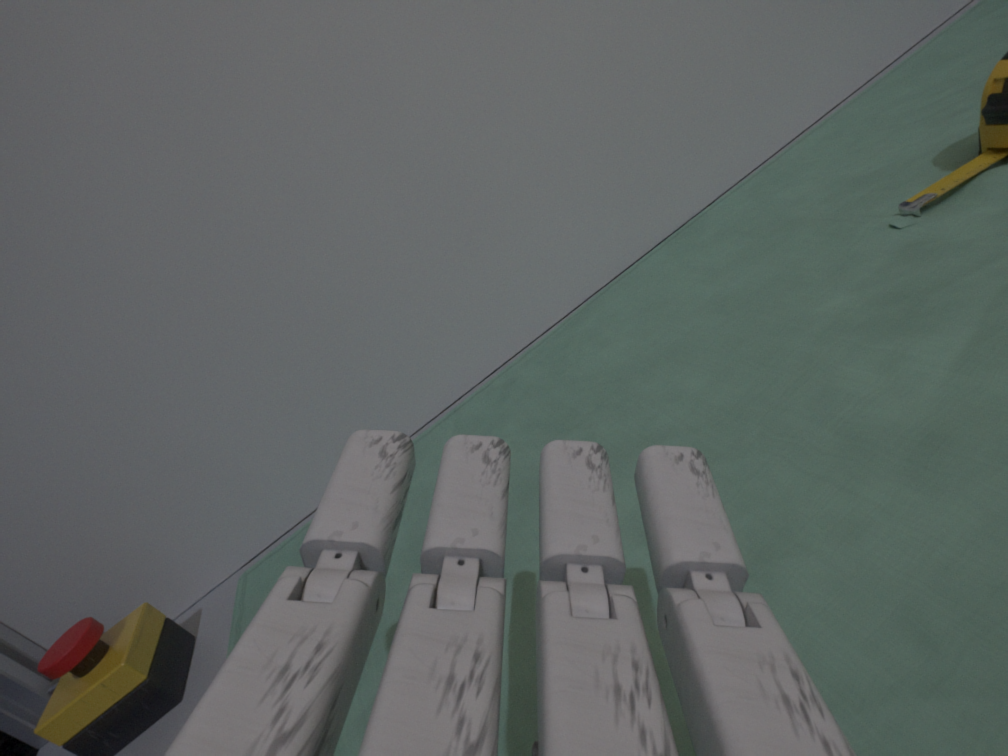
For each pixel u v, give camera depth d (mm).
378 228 471
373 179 459
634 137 542
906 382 273
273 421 479
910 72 591
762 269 431
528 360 526
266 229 438
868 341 309
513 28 471
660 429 344
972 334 275
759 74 579
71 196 386
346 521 89
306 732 57
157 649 399
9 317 390
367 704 293
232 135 413
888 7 622
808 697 63
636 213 565
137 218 404
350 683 70
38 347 401
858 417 270
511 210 513
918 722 170
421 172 473
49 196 381
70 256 394
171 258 419
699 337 402
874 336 310
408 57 446
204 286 432
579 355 479
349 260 469
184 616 485
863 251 379
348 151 447
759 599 81
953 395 254
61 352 407
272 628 69
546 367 494
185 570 483
